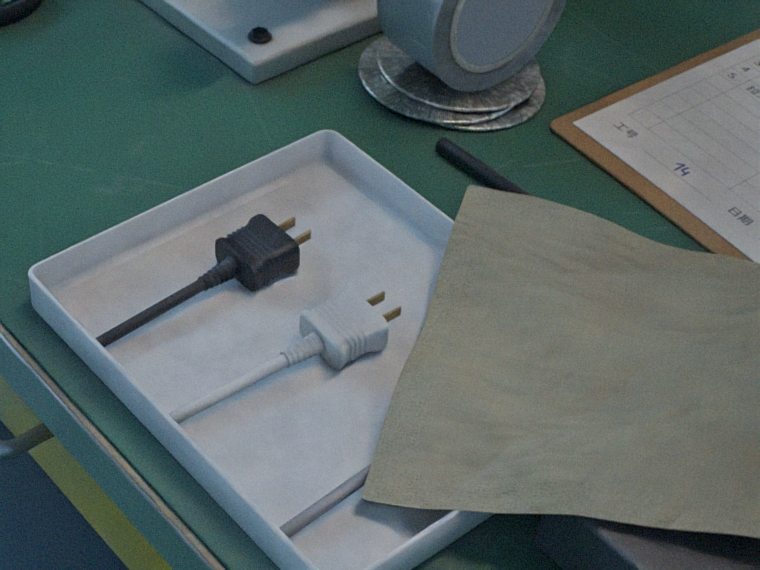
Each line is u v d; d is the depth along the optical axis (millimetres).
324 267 727
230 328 698
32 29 884
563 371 656
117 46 870
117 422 663
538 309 678
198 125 814
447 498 603
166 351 688
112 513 784
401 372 651
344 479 635
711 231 751
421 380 645
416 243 740
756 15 912
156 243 739
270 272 711
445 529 598
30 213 763
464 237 710
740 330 663
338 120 818
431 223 734
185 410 651
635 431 604
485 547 614
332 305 683
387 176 747
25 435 783
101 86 841
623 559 563
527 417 634
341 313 679
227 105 827
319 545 611
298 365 681
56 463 826
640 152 796
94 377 682
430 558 611
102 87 840
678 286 723
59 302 681
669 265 735
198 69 852
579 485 583
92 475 681
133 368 680
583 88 844
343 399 667
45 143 804
